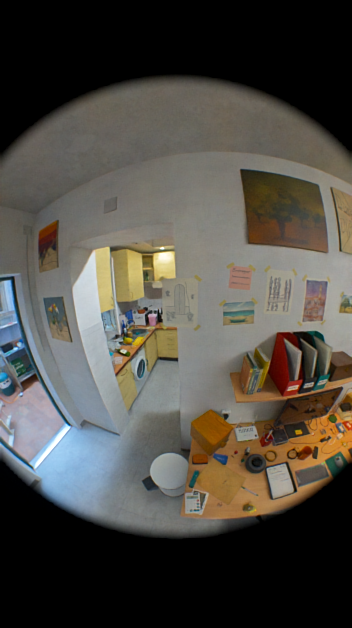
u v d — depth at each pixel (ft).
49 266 2.848
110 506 1.356
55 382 3.638
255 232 1.929
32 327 3.068
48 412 4.413
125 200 2.220
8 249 2.092
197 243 2.206
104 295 5.398
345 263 1.640
